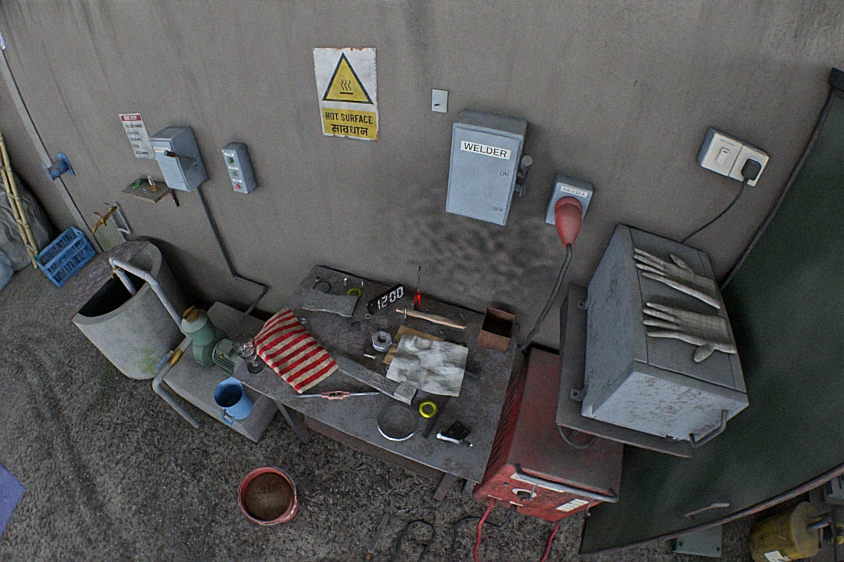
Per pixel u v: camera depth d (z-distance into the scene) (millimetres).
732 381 491
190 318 1590
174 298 2043
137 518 1424
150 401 1930
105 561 1228
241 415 1577
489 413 1047
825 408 308
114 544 1303
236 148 1212
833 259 351
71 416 1813
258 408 1699
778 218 542
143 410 1884
